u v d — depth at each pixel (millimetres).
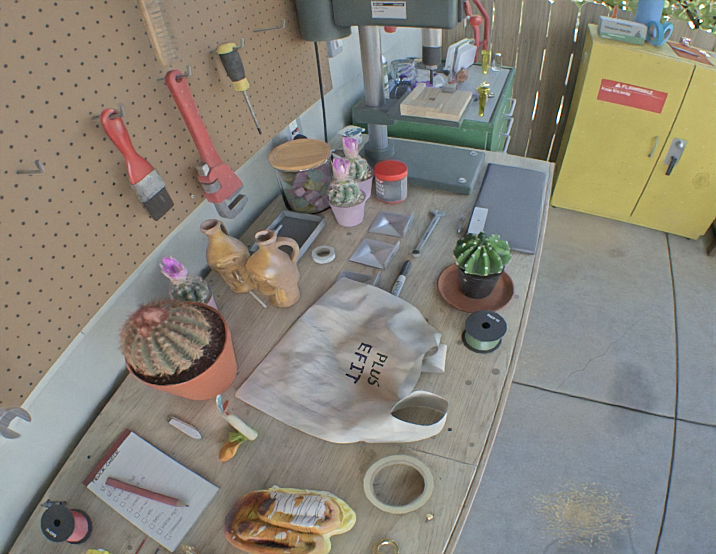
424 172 1051
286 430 658
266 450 636
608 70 1463
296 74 925
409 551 512
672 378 1501
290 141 957
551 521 1208
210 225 753
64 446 657
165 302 670
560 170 1993
